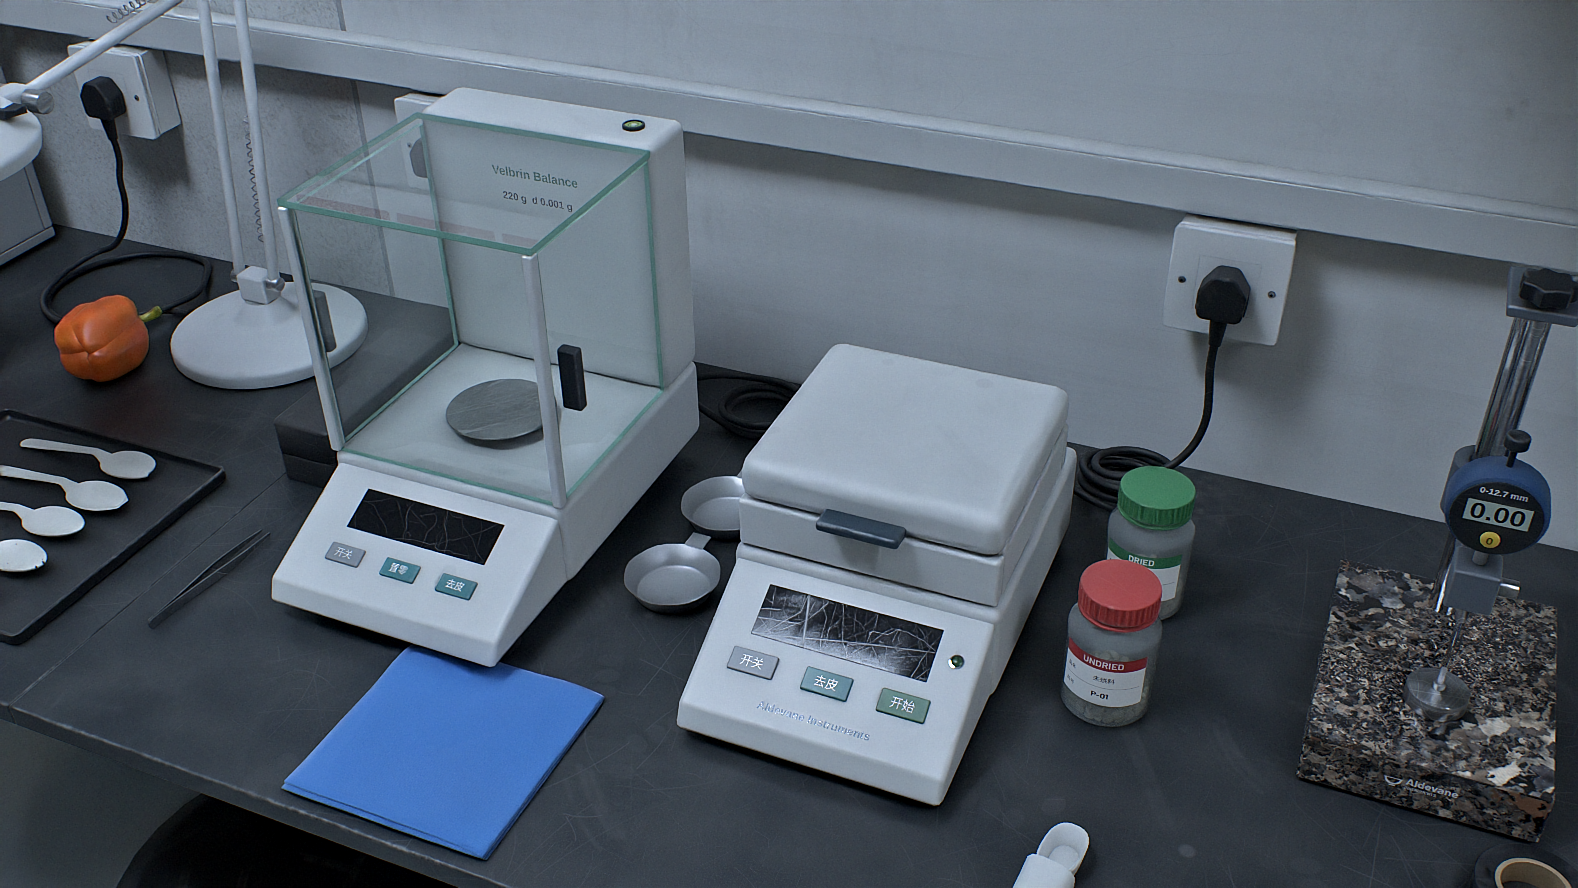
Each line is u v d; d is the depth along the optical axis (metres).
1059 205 1.227
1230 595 1.166
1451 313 1.144
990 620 1.021
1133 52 1.135
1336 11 1.061
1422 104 1.072
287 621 1.161
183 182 1.627
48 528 1.254
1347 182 1.108
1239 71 1.111
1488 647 1.048
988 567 1.001
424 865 0.974
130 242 1.703
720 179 1.346
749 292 1.400
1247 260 1.140
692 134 1.333
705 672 1.045
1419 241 1.098
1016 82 1.185
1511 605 1.084
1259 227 1.148
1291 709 1.063
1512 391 0.946
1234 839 0.968
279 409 1.410
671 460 1.290
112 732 1.066
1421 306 1.150
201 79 1.536
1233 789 1.003
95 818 1.628
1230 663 1.103
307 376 1.448
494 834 0.976
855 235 1.321
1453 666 1.033
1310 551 1.208
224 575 1.208
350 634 1.147
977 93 1.203
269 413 1.404
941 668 1.012
